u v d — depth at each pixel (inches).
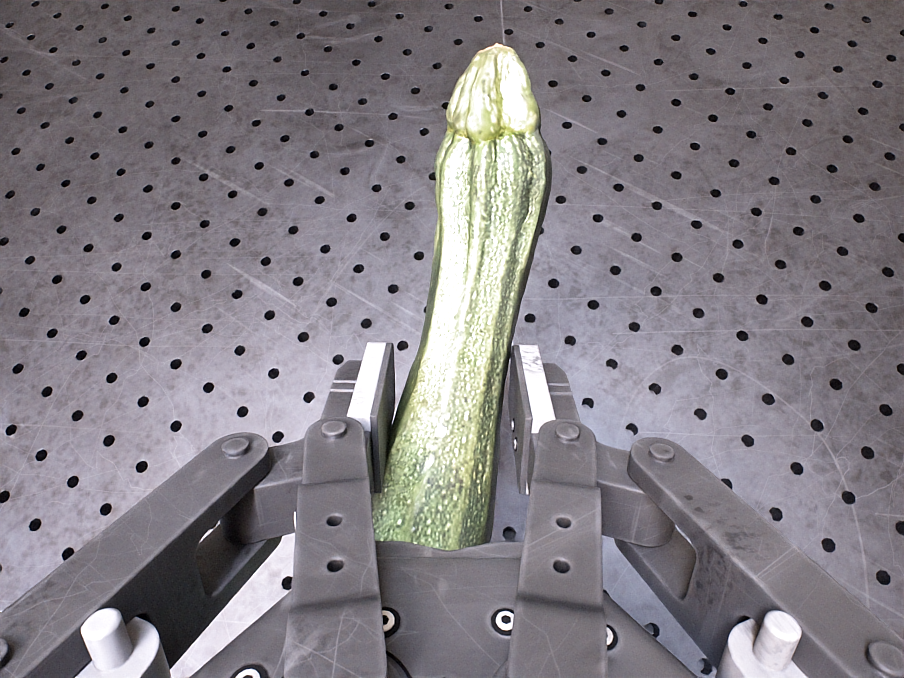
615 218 13.82
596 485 4.43
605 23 16.22
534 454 5.08
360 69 16.09
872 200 13.61
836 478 11.33
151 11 17.46
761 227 13.51
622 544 5.05
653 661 3.26
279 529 4.85
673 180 14.13
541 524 3.81
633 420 11.98
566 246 13.61
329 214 14.33
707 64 15.45
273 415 12.46
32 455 12.43
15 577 11.50
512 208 6.08
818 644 3.35
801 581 3.72
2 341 13.51
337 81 15.97
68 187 15.11
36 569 11.53
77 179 15.19
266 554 4.91
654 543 4.88
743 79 15.19
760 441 11.67
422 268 13.61
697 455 11.64
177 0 17.58
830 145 14.26
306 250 13.98
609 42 15.94
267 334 13.19
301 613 3.10
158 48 16.85
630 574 10.89
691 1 16.35
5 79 16.73
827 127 14.47
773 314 12.68
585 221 13.84
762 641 3.50
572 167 14.45
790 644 3.39
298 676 2.79
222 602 4.48
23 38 17.33
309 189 14.65
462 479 5.82
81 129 15.84
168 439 12.39
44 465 12.33
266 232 14.24
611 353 12.55
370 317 13.21
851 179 13.86
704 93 15.09
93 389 12.92
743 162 14.22
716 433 11.78
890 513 11.03
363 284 13.54
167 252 14.18
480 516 5.92
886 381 11.99
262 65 16.36
